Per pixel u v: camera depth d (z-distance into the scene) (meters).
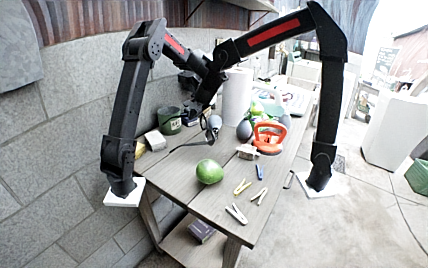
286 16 0.294
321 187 0.426
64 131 0.453
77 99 0.459
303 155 1.889
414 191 1.266
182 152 0.614
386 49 2.588
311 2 0.240
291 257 0.989
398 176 1.477
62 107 0.427
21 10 0.228
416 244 0.894
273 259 0.993
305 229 1.150
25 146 0.359
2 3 0.213
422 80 1.732
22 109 0.328
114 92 0.555
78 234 0.577
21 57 0.262
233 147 0.637
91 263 0.659
